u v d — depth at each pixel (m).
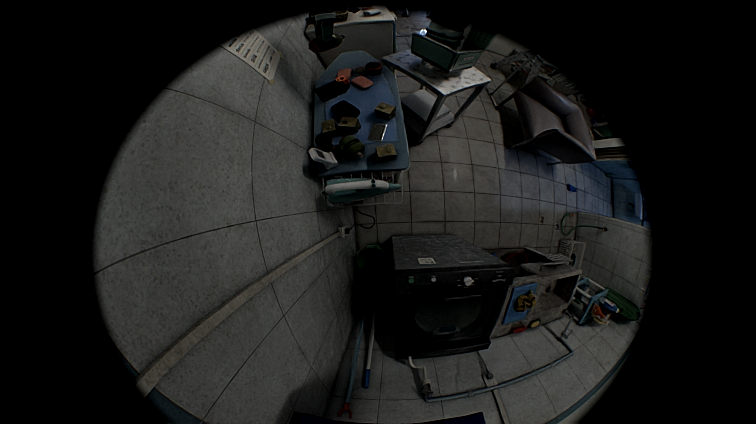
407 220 1.490
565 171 1.031
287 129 0.416
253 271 0.342
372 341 1.005
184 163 0.133
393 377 0.752
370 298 1.662
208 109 0.121
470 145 1.185
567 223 1.252
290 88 0.339
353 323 1.285
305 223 0.622
